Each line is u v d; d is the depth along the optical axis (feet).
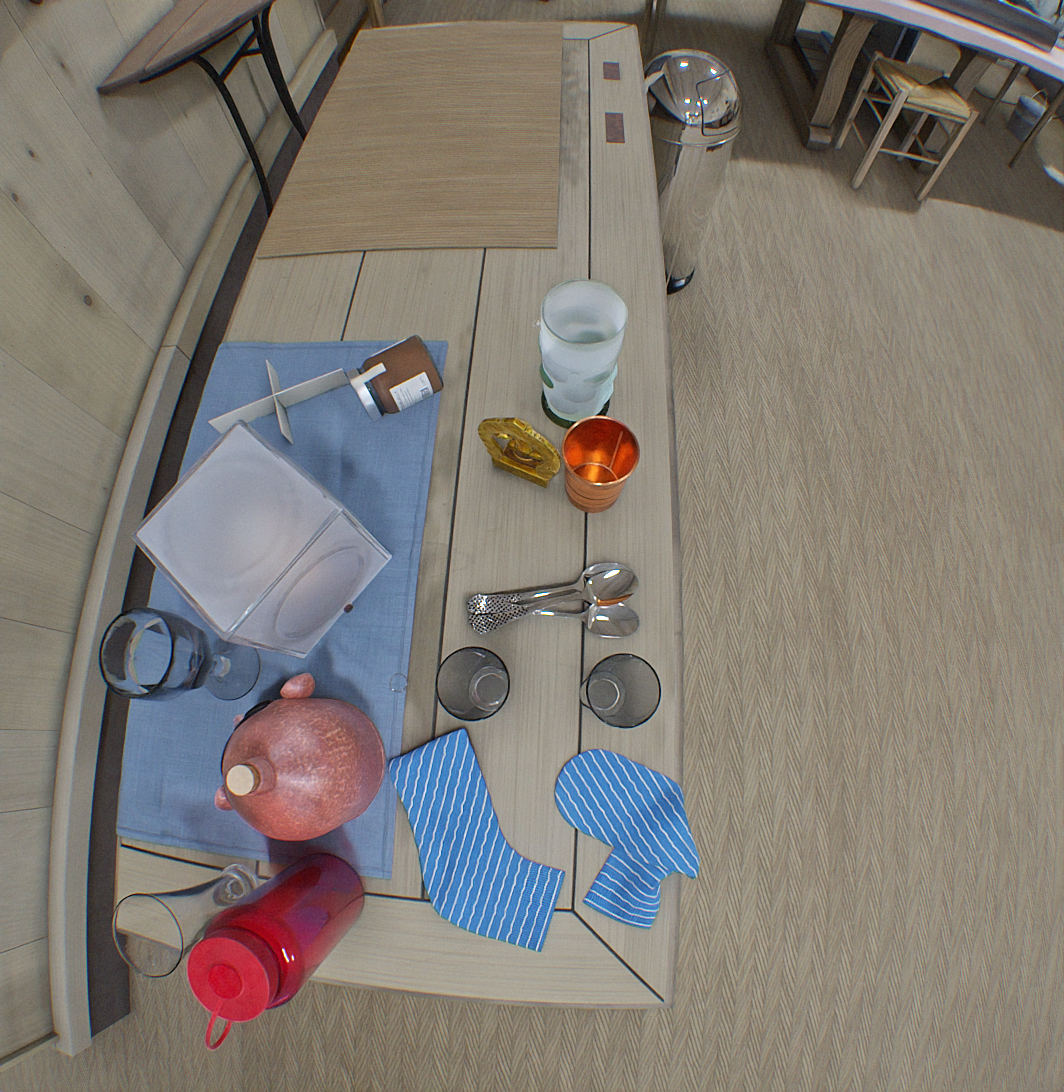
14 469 2.982
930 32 4.453
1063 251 6.072
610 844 1.693
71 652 3.557
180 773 1.759
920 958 3.610
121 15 2.859
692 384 5.243
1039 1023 3.261
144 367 4.234
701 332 5.437
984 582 4.598
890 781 4.094
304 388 2.143
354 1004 3.621
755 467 4.966
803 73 6.663
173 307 4.507
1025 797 3.975
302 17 5.593
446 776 1.747
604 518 2.047
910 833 3.952
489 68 2.984
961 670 4.356
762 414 5.138
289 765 1.370
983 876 3.789
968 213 6.188
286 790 1.347
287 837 1.413
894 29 5.511
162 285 4.300
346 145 2.742
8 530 2.963
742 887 3.886
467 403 2.204
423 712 1.841
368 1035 3.540
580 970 1.575
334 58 6.606
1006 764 4.079
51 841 3.140
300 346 2.307
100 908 3.439
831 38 6.489
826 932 3.740
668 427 2.163
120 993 3.423
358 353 2.285
